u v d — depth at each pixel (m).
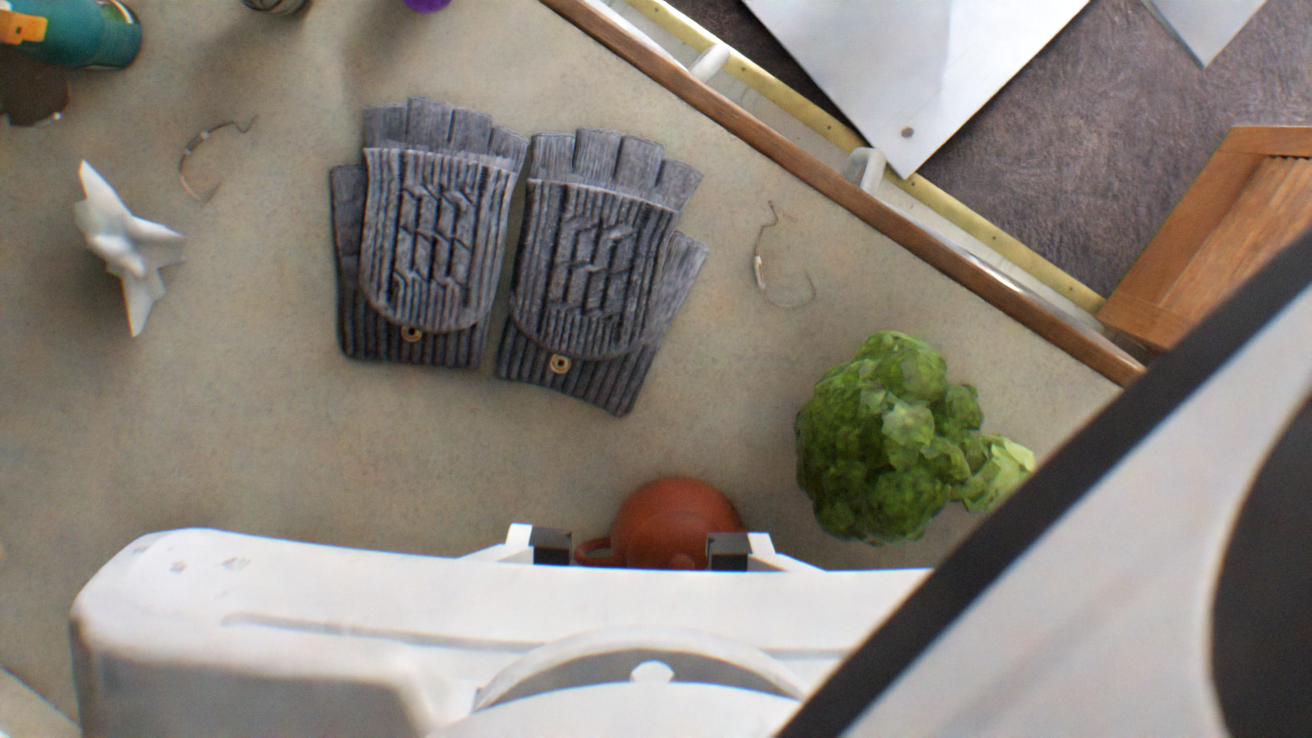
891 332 0.741
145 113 0.738
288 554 0.194
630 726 0.105
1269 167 1.563
